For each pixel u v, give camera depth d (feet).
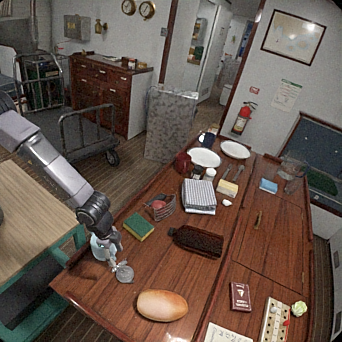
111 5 7.579
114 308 1.852
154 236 2.577
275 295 2.202
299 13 5.100
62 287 1.899
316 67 5.602
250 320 1.950
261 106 6.971
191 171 3.810
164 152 7.716
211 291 2.153
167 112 6.758
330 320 4.118
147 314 1.766
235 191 3.369
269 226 3.057
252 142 7.750
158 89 6.396
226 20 11.954
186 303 1.902
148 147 7.705
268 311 1.973
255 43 6.099
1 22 7.155
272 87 6.506
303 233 3.054
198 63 12.716
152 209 2.711
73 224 2.571
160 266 2.281
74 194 1.297
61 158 1.299
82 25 8.078
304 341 1.792
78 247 2.948
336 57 5.188
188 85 13.795
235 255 2.560
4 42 7.799
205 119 12.339
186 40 9.148
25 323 2.896
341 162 6.227
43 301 3.238
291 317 2.010
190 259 2.414
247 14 16.093
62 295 1.842
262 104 6.923
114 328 1.640
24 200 2.694
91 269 2.107
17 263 2.031
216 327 1.851
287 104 6.521
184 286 2.146
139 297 1.878
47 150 1.239
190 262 2.384
